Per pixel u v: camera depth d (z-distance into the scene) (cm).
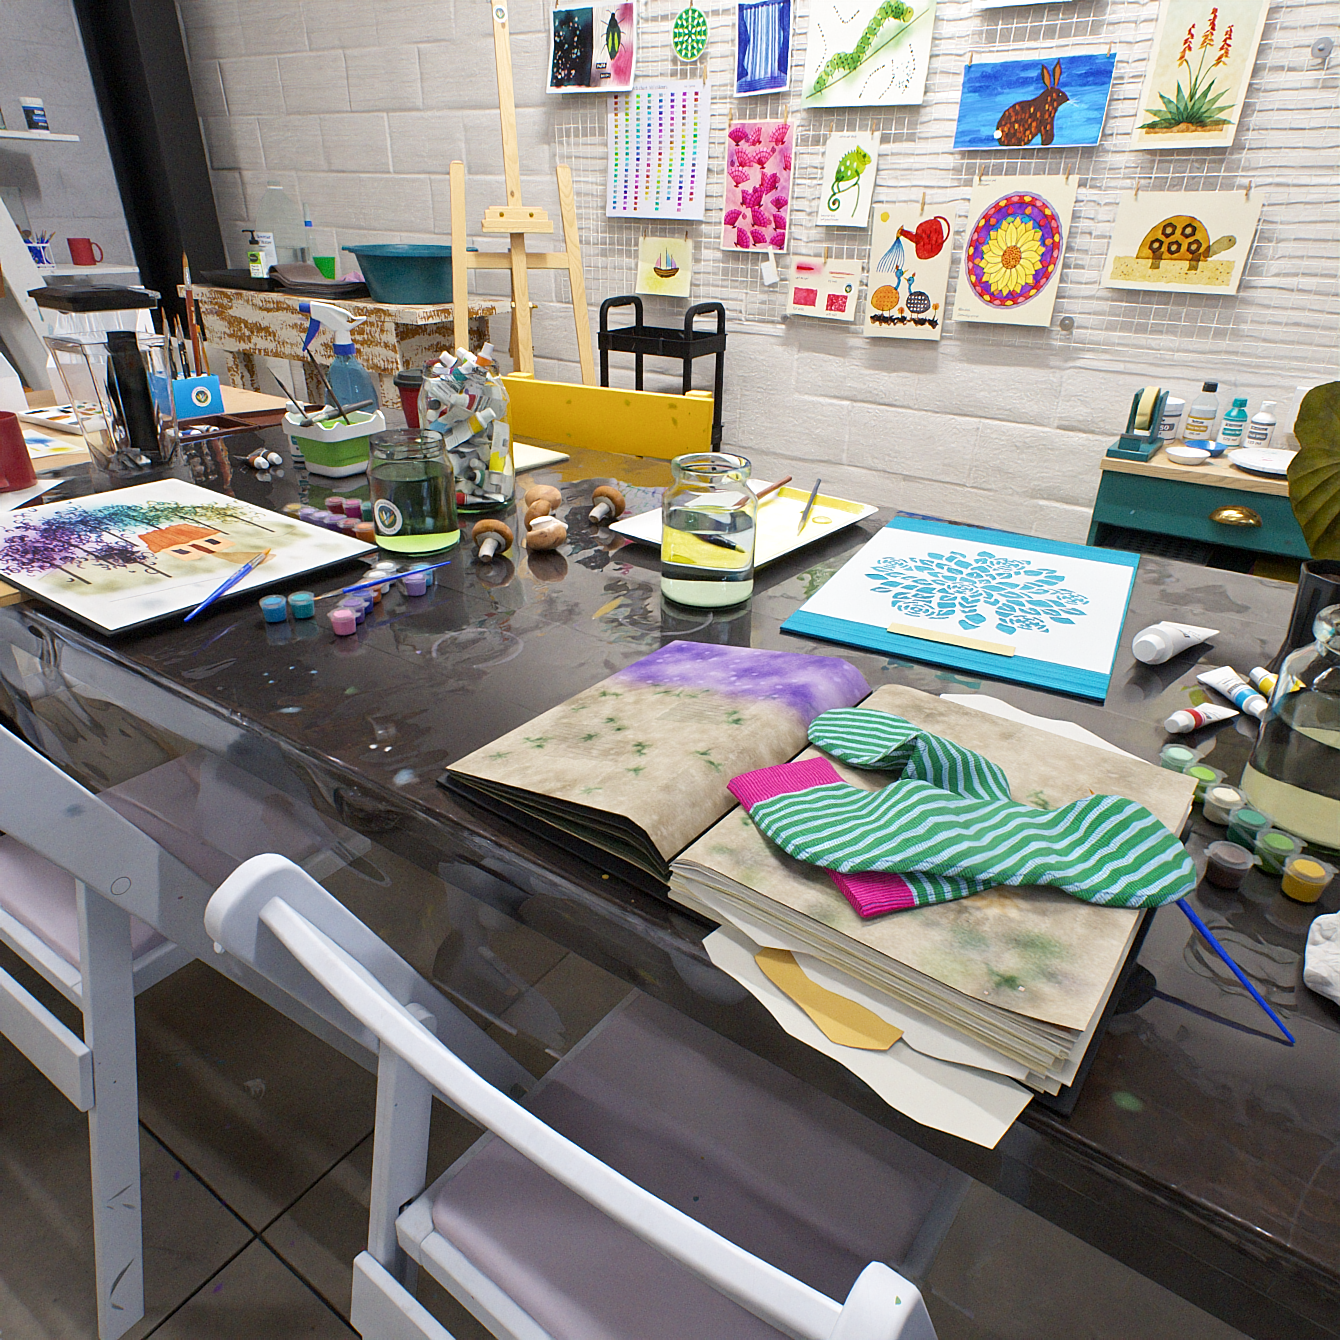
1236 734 78.5
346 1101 132.7
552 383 171.3
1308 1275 40.3
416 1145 74.2
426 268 306.1
